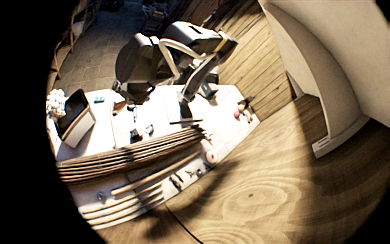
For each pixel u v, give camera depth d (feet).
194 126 1.609
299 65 0.995
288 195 0.292
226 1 3.536
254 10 3.154
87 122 0.428
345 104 0.269
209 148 1.842
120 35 4.216
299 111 1.431
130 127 1.061
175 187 1.035
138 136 1.073
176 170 1.212
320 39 0.279
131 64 0.280
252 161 0.971
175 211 0.528
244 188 0.568
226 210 0.404
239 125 2.933
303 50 0.358
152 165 1.020
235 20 3.627
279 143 0.948
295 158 0.527
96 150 0.477
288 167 0.496
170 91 1.912
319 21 0.193
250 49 3.711
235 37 3.805
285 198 0.286
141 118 1.265
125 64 0.278
